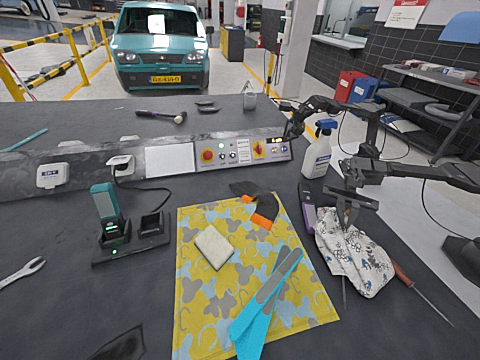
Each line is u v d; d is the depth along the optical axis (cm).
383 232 72.5
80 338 49.3
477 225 99.2
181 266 59.8
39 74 426.7
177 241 65.4
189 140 92.9
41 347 48.8
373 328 52.6
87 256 61.9
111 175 83.9
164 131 117.3
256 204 78.2
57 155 81.3
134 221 68.7
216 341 48.6
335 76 478.4
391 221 96.2
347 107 90.4
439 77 266.7
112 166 82.3
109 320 51.2
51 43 698.9
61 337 49.6
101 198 54.5
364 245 61.6
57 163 78.5
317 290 57.1
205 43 410.3
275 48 769.8
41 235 67.1
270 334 49.9
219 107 146.9
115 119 125.8
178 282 56.8
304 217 73.3
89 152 83.5
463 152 275.8
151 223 67.8
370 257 59.8
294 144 112.8
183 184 84.9
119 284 56.5
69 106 136.7
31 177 79.0
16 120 120.1
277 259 59.8
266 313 50.6
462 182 65.8
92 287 56.1
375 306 55.9
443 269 82.1
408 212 101.1
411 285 59.0
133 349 47.7
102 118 126.1
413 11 322.0
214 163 92.3
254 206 77.4
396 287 59.8
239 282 57.3
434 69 285.4
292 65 393.8
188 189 82.8
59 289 56.1
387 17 359.0
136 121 125.0
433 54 301.5
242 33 620.6
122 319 51.3
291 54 382.8
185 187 83.6
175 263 60.5
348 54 438.5
